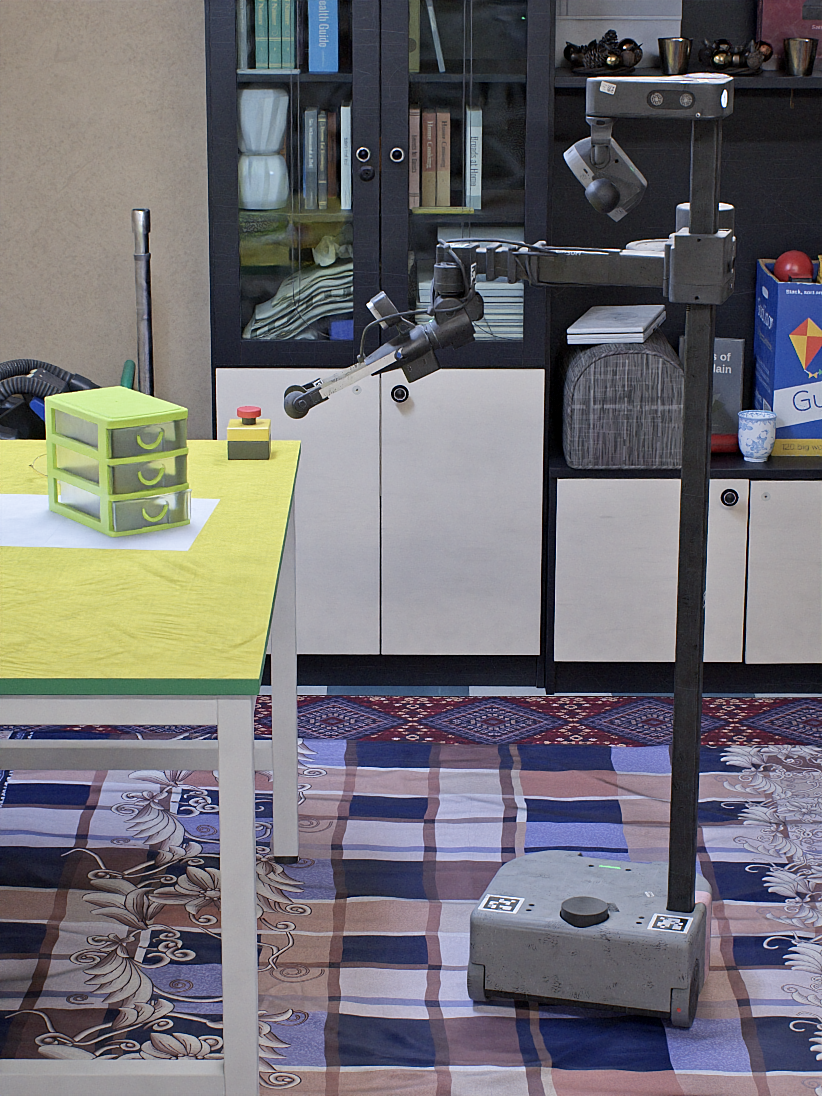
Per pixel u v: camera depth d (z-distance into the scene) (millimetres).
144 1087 3225
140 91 5466
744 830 4599
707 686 5353
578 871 4004
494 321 5226
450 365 5201
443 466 5240
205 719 3093
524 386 5194
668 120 5457
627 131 5464
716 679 5349
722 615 5278
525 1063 3718
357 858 4472
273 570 3524
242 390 5199
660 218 5513
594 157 3502
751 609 5274
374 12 4995
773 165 5482
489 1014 3876
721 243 3555
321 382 3748
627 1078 3676
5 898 4297
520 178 5491
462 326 3667
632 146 5472
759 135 5464
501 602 5317
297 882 4367
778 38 5183
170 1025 3836
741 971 4024
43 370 5501
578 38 5232
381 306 3650
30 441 4281
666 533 5231
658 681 5351
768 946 4116
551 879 3973
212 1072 3226
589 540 5236
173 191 5523
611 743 5050
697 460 3665
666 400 5140
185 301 5588
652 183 5493
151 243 5554
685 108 3467
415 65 5107
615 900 3894
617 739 5073
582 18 5216
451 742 5054
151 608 3348
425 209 5156
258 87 5108
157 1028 3827
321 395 3643
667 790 4799
